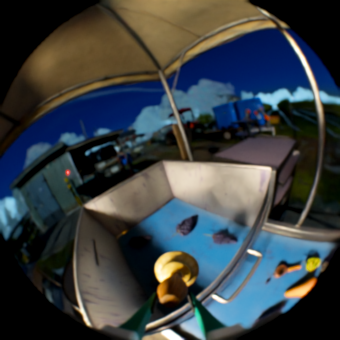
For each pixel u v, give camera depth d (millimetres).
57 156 2816
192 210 616
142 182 730
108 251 351
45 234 1863
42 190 2303
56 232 2004
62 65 285
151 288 246
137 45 604
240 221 407
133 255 418
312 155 1372
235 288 168
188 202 679
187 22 333
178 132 1416
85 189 3659
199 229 476
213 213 555
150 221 634
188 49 700
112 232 554
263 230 329
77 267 139
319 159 118
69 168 3199
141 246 466
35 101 315
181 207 673
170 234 501
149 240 495
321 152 106
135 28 368
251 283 157
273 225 287
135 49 648
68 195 3177
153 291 232
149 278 292
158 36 521
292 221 773
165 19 293
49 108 472
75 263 148
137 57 770
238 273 217
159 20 303
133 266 356
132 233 569
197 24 351
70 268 265
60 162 2923
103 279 174
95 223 484
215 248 354
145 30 418
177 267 120
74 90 624
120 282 212
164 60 932
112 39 394
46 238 1639
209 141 6252
